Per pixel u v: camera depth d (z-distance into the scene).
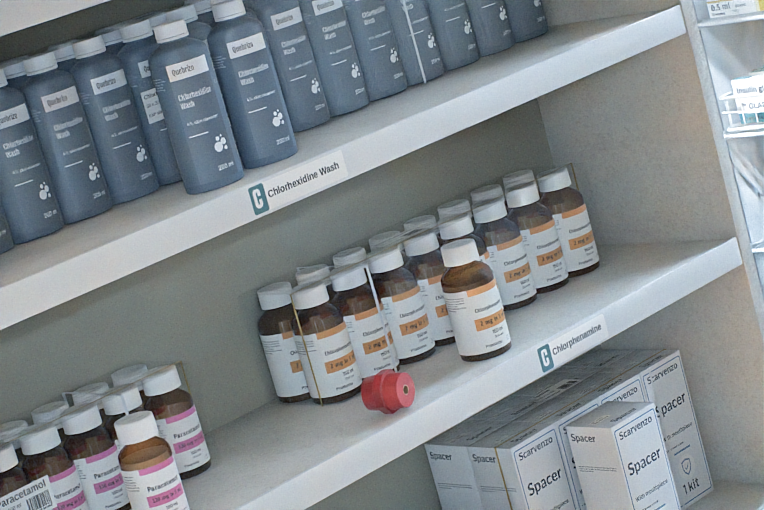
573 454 2.282
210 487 1.977
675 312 2.452
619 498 2.254
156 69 1.919
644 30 2.258
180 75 1.918
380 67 2.214
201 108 1.928
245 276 2.199
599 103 2.427
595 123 2.442
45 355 2.036
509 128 2.460
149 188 2.015
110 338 2.086
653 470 2.270
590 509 2.291
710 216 2.368
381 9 2.215
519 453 2.258
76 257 1.777
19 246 1.927
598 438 2.246
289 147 2.008
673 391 2.424
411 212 2.355
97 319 2.076
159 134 2.029
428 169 2.374
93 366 2.072
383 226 2.327
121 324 2.095
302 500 1.931
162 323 2.128
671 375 2.423
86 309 2.068
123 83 2.000
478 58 2.309
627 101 2.397
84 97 1.983
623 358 2.460
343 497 2.278
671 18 2.288
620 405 2.294
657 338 2.486
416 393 2.098
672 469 2.420
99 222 1.938
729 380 2.429
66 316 2.053
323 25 2.165
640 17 2.303
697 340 2.443
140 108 2.025
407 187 2.352
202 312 2.161
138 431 1.864
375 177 2.321
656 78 2.357
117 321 2.092
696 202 2.376
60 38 2.057
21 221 1.928
